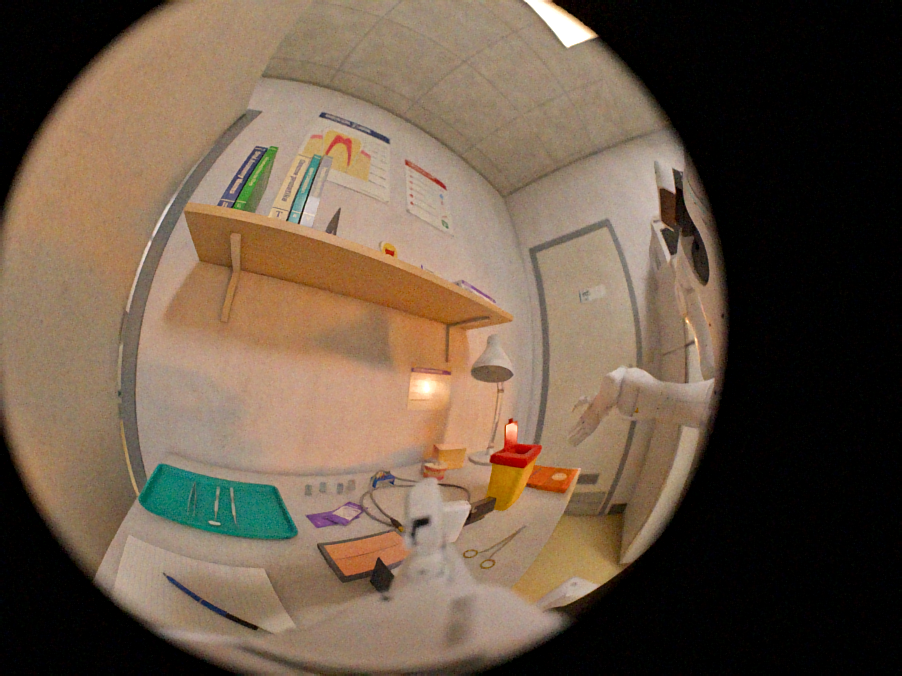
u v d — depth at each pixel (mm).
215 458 415
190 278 468
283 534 210
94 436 119
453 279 916
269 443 495
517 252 1451
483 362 533
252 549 156
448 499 383
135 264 349
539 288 1301
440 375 786
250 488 349
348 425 602
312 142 713
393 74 708
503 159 1205
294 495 383
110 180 105
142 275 382
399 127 1058
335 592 97
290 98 716
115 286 264
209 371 462
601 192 567
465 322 763
